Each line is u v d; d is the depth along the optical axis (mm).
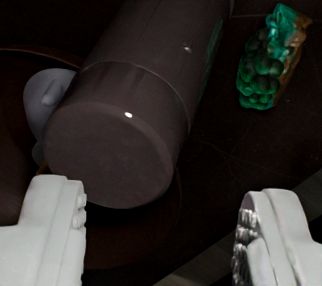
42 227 107
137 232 418
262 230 113
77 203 121
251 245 110
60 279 95
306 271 100
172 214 381
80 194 127
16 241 102
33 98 385
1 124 431
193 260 1731
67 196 119
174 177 365
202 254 1705
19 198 448
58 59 322
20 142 439
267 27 324
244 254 125
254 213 120
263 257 106
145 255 405
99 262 429
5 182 444
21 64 389
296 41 310
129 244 420
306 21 320
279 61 314
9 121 429
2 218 443
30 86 390
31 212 113
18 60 381
